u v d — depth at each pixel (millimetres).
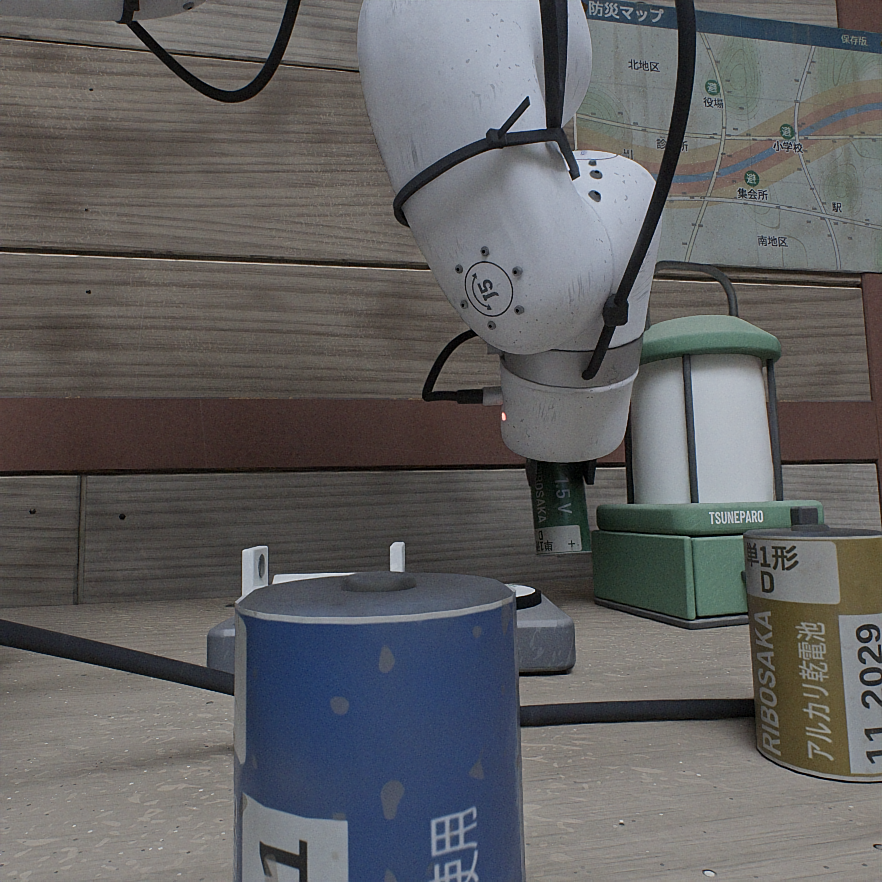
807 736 159
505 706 71
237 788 71
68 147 518
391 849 61
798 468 611
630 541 383
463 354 562
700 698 222
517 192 248
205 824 142
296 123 554
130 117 529
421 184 261
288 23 285
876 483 625
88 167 520
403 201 273
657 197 237
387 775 62
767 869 120
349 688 63
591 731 193
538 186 248
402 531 538
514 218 252
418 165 264
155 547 502
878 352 635
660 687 236
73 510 494
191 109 539
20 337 499
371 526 534
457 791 64
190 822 143
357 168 560
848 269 635
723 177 619
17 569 483
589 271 265
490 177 249
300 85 558
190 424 512
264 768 65
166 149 532
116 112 528
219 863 127
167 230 526
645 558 369
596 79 605
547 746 182
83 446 497
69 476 496
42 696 244
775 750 166
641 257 258
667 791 153
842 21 666
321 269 546
